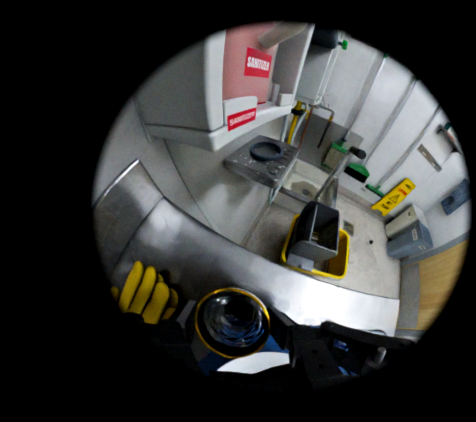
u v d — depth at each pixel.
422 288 0.646
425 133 0.494
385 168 1.014
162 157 0.129
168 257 0.108
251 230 0.994
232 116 0.070
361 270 1.045
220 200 0.372
